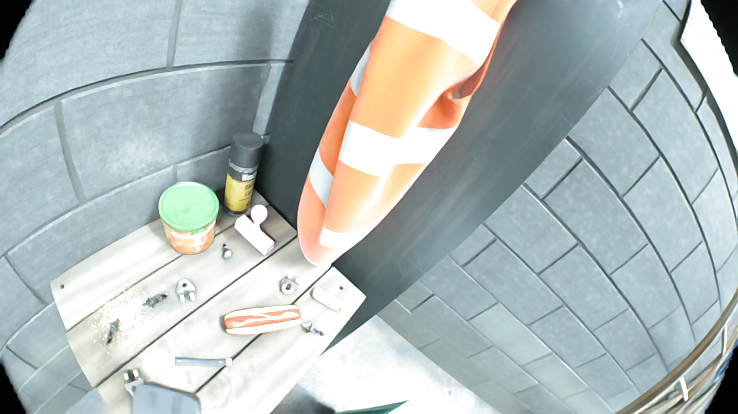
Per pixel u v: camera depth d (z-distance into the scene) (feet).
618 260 2.082
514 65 1.017
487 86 1.128
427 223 1.629
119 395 0.782
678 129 1.267
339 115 1.227
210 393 1.079
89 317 0.918
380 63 0.805
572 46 0.830
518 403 3.672
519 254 2.733
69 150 0.730
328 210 1.198
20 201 0.513
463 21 0.716
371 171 1.016
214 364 1.183
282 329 1.539
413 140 1.069
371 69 0.820
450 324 3.706
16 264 0.540
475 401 4.028
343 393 3.309
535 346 3.065
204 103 1.344
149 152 1.208
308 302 1.753
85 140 0.785
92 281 1.043
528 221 2.541
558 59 0.894
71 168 0.786
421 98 0.842
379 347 4.084
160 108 1.098
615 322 2.281
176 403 0.381
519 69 1.013
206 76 1.221
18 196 0.493
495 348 3.448
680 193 1.433
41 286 0.773
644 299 1.972
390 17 0.706
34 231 0.662
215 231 1.750
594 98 0.872
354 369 3.641
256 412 1.129
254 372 1.279
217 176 1.910
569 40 0.825
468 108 1.223
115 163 1.030
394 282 1.988
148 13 0.689
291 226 2.128
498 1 0.679
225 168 1.933
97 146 0.870
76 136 0.725
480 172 1.329
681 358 1.634
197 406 0.398
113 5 0.519
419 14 0.709
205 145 1.585
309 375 3.291
